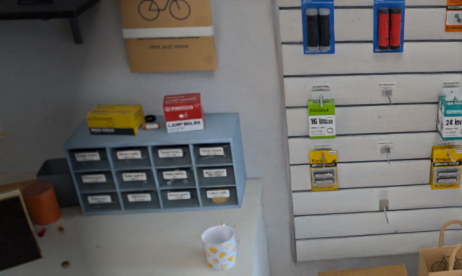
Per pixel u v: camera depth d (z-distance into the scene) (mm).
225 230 1377
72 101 1543
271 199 1803
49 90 1518
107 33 1465
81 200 1501
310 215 1832
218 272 1341
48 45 1456
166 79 1553
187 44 1458
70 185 1529
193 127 1504
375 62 1587
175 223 1512
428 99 1670
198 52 1472
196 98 1494
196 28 1443
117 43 1482
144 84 1551
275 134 1688
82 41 1459
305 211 1810
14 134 1565
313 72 1575
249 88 1603
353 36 1540
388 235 1910
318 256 1911
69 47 1468
